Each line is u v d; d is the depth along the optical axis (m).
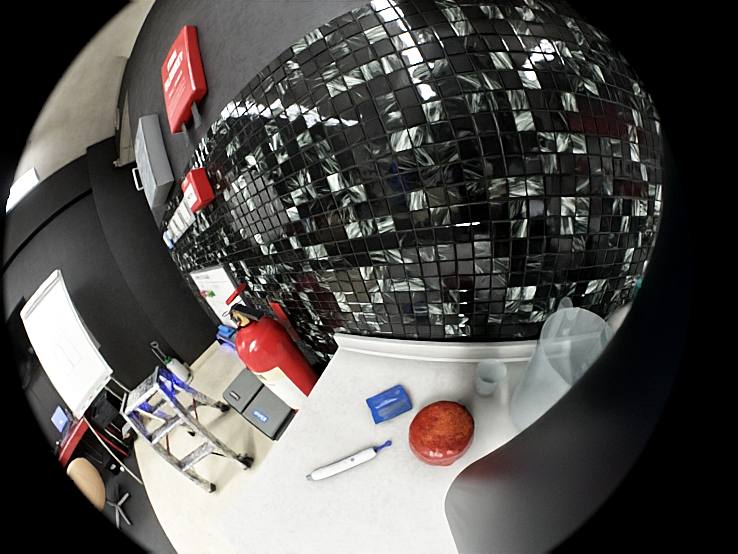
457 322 0.292
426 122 0.168
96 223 0.921
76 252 0.688
